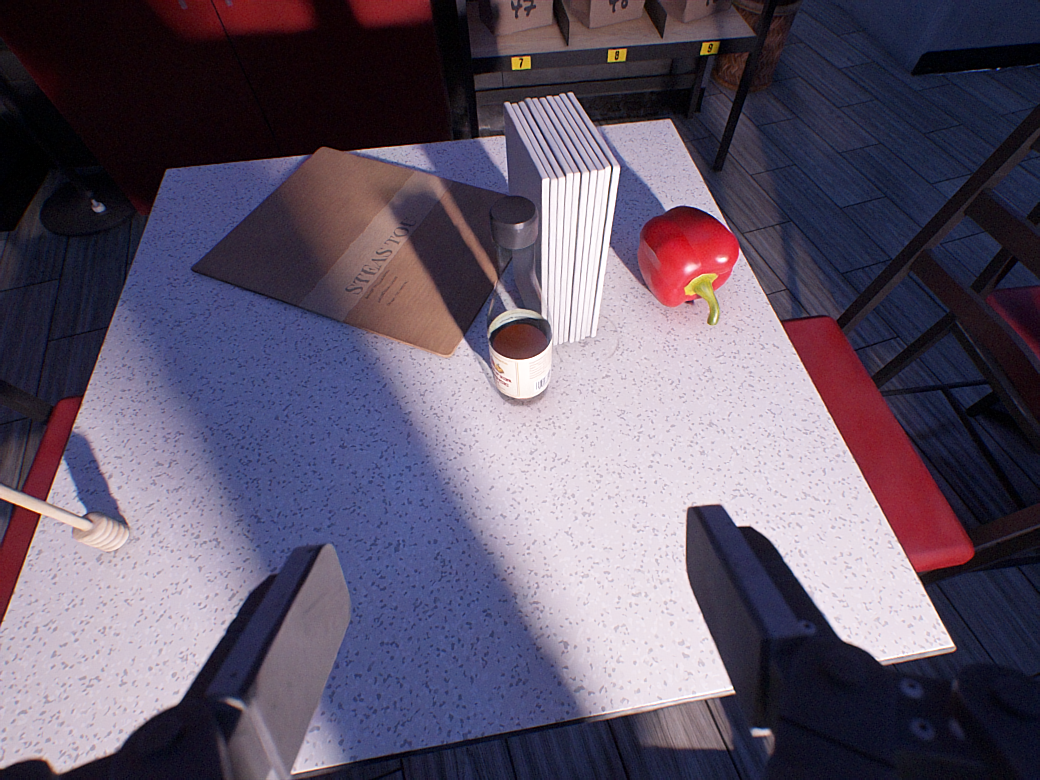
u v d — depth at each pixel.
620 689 0.308
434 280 0.484
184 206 0.549
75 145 1.777
